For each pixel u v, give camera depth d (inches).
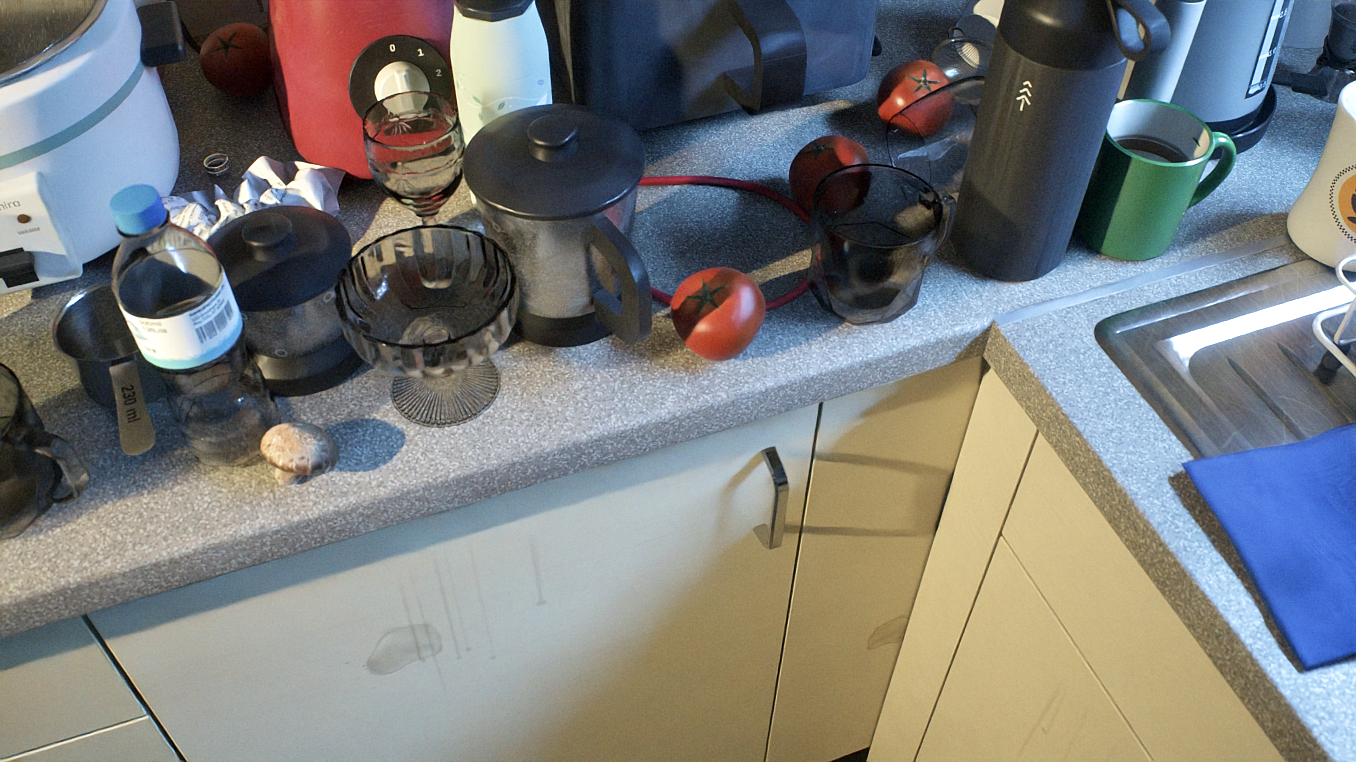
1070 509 34.22
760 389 32.31
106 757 34.80
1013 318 34.01
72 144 31.87
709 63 37.17
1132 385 32.35
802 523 39.80
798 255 35.78
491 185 29.56
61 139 31.52
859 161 35.47
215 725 35.65
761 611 42.99
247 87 40.02
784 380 32.47
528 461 30.85
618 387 32.14
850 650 48.14
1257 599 27.79
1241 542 28.47
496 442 30.82
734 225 36.68
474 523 33.19
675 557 38.27
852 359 32.98
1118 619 33.28
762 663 46.05
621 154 30.31
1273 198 37.88
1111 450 30.81
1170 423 31.33
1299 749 26.00
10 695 31.21
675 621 41.23
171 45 33.84
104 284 31.86
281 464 28.81
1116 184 34.03
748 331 31.59
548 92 34.27
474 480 30.60
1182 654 30.79
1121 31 28.62
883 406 36.44
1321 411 31.98
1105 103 30.67
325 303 30.38
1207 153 33.20
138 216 24.75
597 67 36.21
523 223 29.54
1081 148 31.50
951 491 41.26
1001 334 33.70
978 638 42.22
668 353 33.01
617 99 36.94
